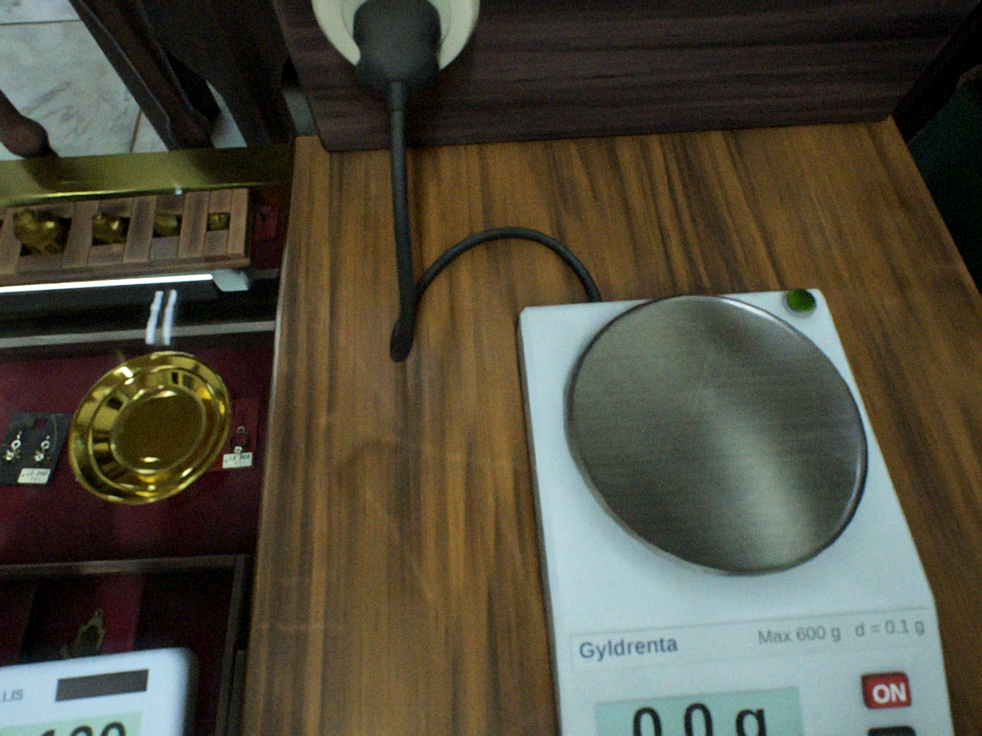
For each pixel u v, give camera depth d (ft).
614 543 0.720
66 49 3.415
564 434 0.779
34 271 0.994
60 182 1.261
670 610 0.688
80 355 1.646
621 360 0.785
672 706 0.671
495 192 1.118
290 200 1.116
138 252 1.005
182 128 1.328
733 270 1.041
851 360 0.966
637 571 0.706
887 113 1.164
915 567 0.707
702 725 0.670
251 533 1.449
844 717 0.675
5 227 1.029
